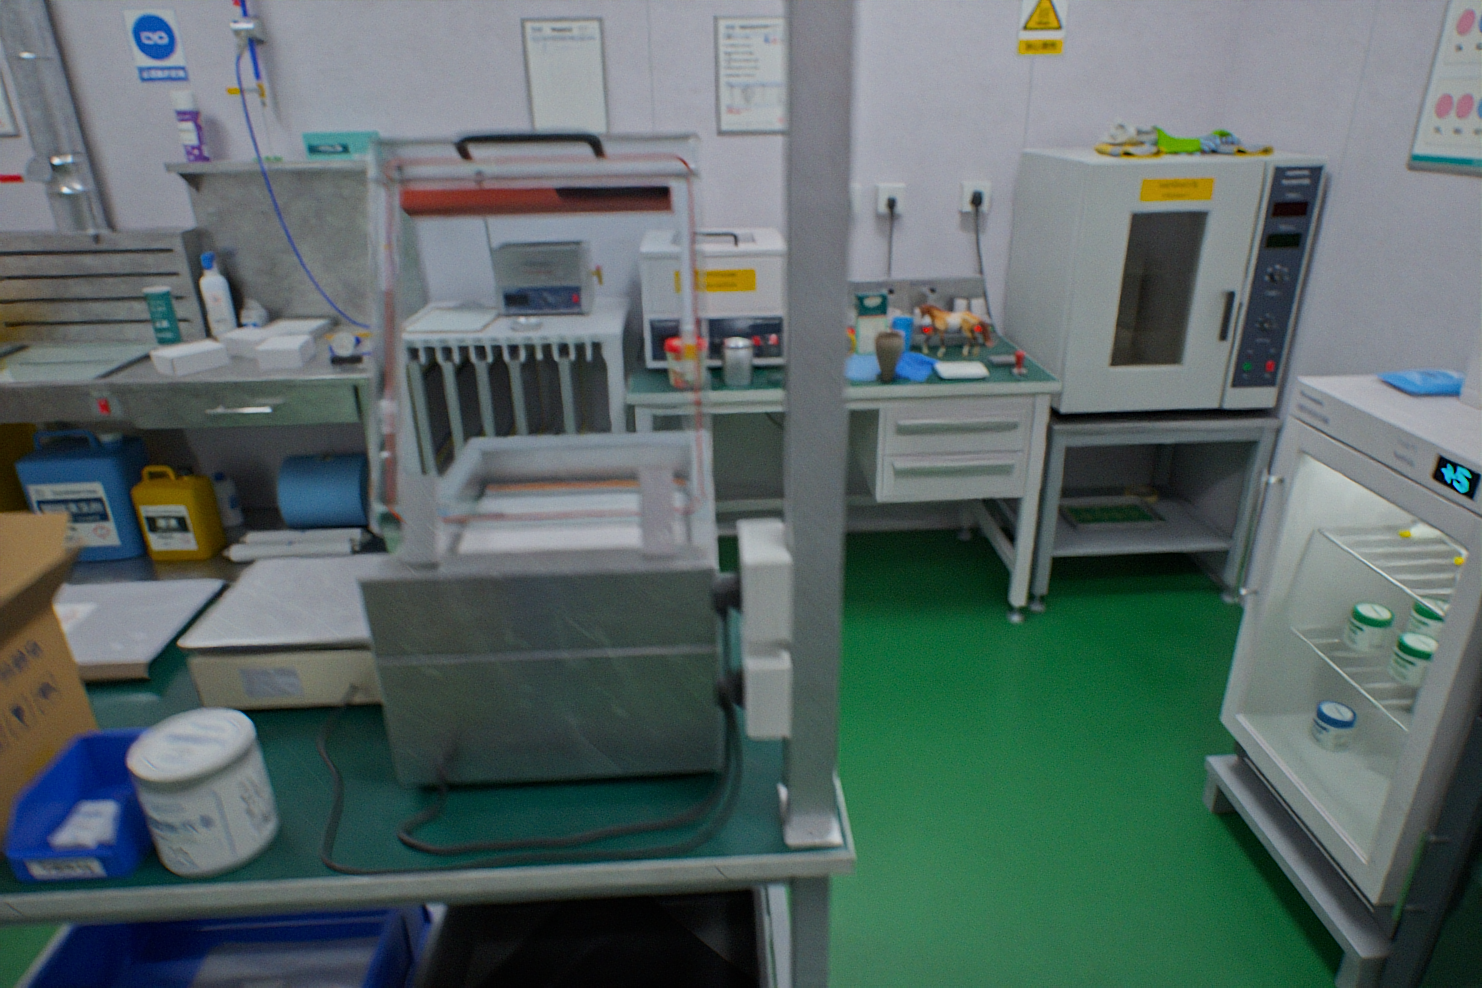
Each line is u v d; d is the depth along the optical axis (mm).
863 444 2794
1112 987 1652
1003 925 1779
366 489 3000
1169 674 2533
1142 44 2807
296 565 1325
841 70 692
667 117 2817
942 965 1699
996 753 2241
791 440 807
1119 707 2401
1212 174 2376
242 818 941
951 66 2803
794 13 675
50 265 2780
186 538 2817
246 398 2483
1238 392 2616
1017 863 1921
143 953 1518
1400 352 2196
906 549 3250
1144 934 1755
